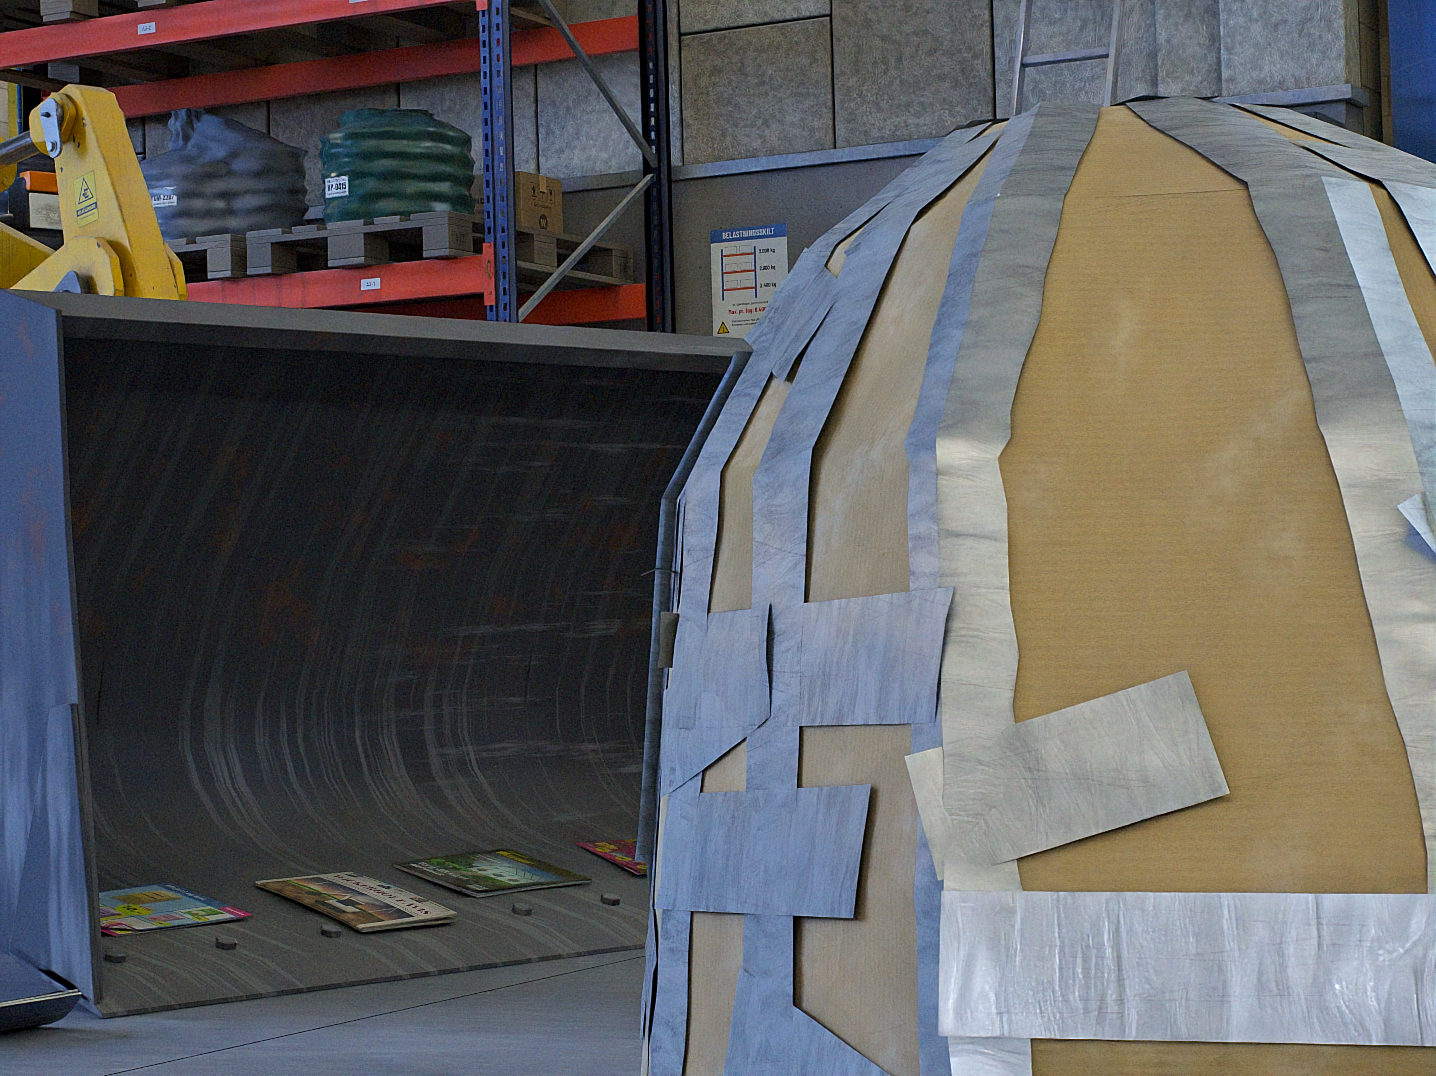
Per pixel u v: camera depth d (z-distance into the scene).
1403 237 2.278
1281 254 2.220
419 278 9.807
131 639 5.060
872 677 2.200
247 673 5.248
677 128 10.733
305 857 5.151
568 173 10.943
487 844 5.423
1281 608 2.066
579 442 5.571
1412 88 9.484
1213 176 2.315
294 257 10.124
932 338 2.290
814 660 2.299
